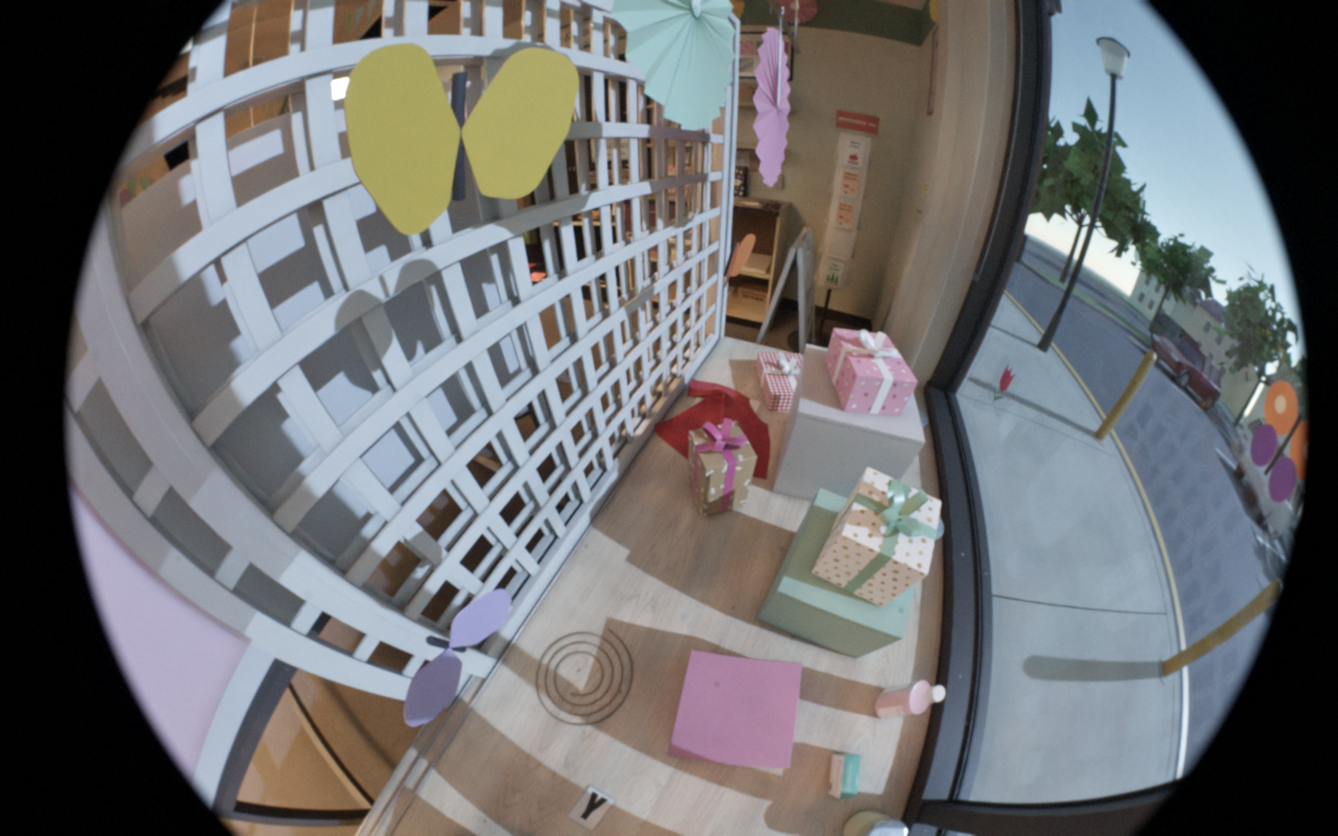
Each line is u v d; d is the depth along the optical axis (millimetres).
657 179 679
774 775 405
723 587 724
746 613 676
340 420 333
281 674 186
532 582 659
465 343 384
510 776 370
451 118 104
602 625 650
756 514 869
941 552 744
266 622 147
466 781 334
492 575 529
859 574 475
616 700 529
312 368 277
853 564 471
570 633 630
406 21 111
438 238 300
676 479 953
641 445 1024
